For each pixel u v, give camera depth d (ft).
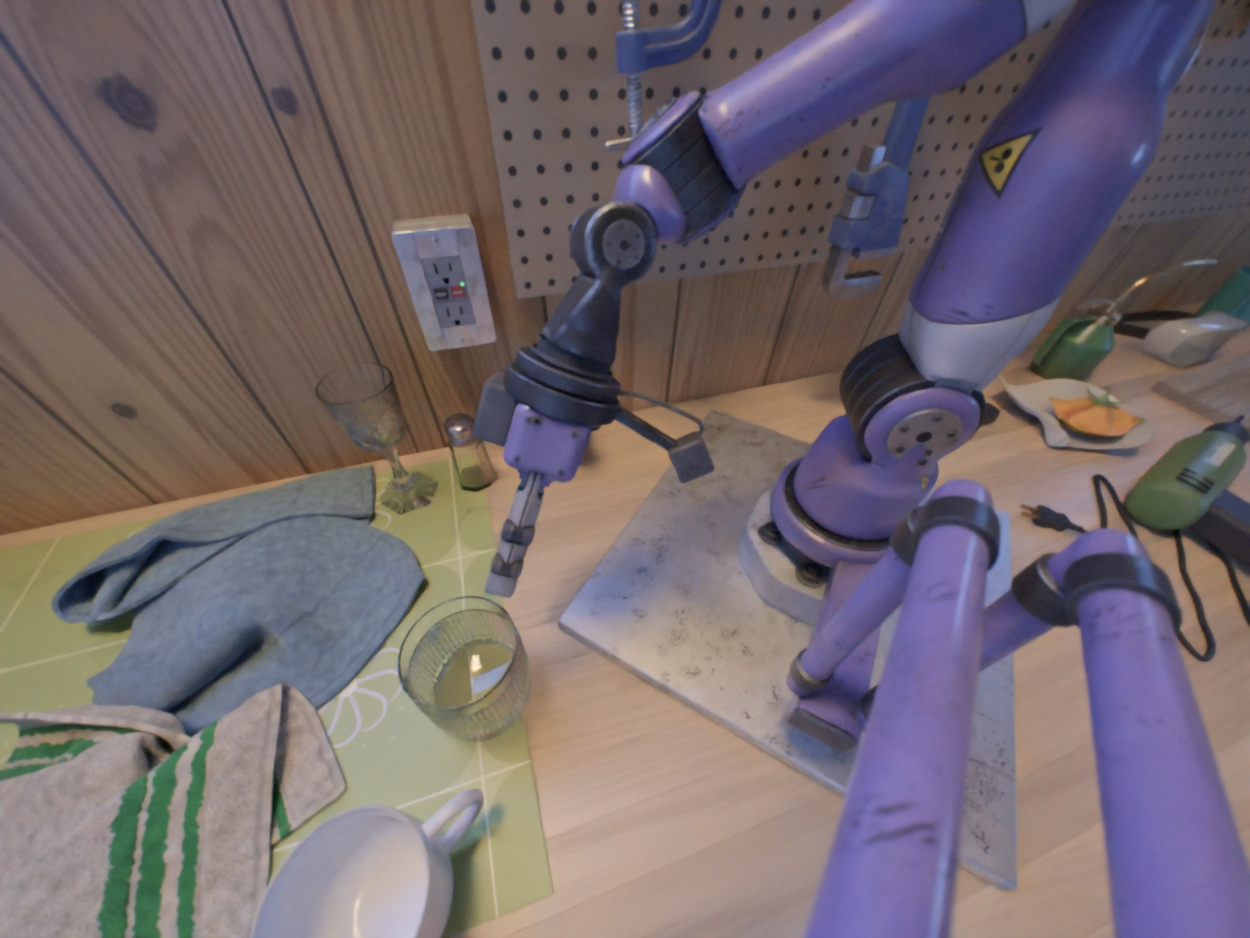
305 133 1.138
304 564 1.427
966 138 1.628
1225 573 1.590
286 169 1.175
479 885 0.987
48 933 0.814
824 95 0.617
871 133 1.508
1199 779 0.270
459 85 1.167
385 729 1.197
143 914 0.871
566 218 1.399
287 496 1.649
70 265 1.169
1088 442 2.043
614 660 1.322
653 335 1.908
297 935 0.837
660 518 1.642
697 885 1.001
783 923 0.960
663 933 0.947
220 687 1.227
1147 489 1.665
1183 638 1.401
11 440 1.412
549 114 1.202
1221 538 1.592
